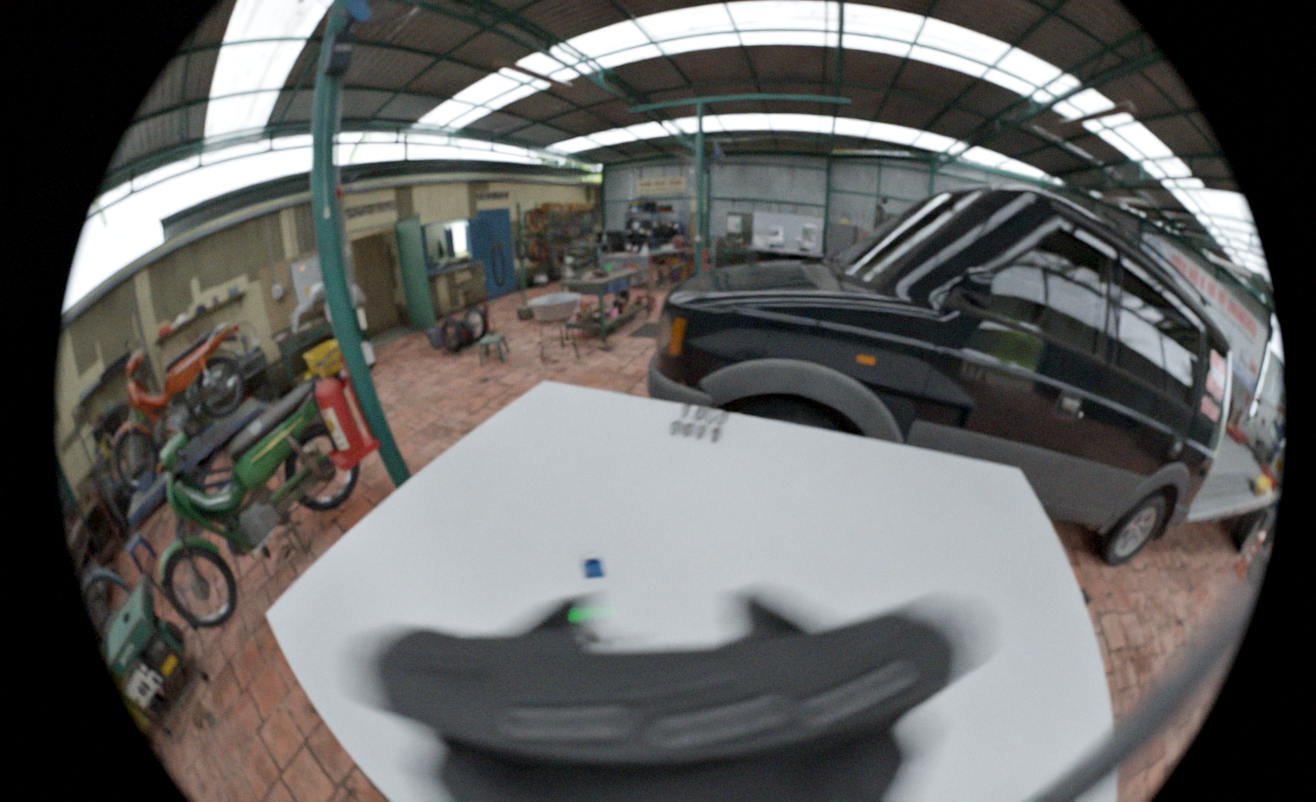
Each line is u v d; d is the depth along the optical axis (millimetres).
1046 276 3041
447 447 2259
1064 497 970
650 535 727
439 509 757
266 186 1835
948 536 658
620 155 8818
